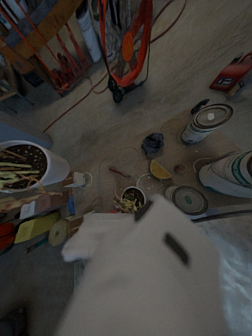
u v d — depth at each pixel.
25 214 1.119
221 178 0.292
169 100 1.348
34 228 1.057
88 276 0.056
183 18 1.572
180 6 1.629
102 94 1.822
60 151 1.804
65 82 2.260
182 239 0.070
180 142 0.462
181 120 0.488
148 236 0.067
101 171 0.563
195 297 0.061
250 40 1.224
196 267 0.066
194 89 1.274
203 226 0.387
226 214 0.397
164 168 0.455
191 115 0.475
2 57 2.474
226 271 0.355
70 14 1.664
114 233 0.083
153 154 0.489
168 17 1.666
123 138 1.435
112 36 1.174
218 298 0.064
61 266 1.244
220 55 1.281
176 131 0.482
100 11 1.037
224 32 1.334
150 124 1.349
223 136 0.418
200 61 1.342
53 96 2.285
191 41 1.451
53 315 1.154
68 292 1.153
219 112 0.337
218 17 1.402
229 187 0.286
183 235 0.072
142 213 0.084
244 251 0.354
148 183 0.460
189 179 0.412
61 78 2.176
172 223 0.074
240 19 1.312
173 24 1.600
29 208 1.154
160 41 1.630
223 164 0.291
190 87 1.298
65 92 2.189
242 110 1.067
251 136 0.992
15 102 2.631
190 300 0.060
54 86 2.093
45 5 1.597
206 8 1.483
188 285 0.062
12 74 2.371
